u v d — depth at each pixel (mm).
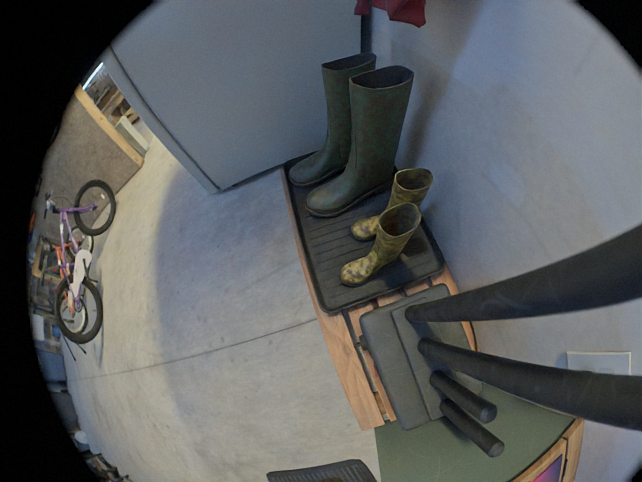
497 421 313
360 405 454
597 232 133
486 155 281
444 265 525
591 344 156
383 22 268
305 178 574
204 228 718
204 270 669
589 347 160
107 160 509
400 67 266
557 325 230
